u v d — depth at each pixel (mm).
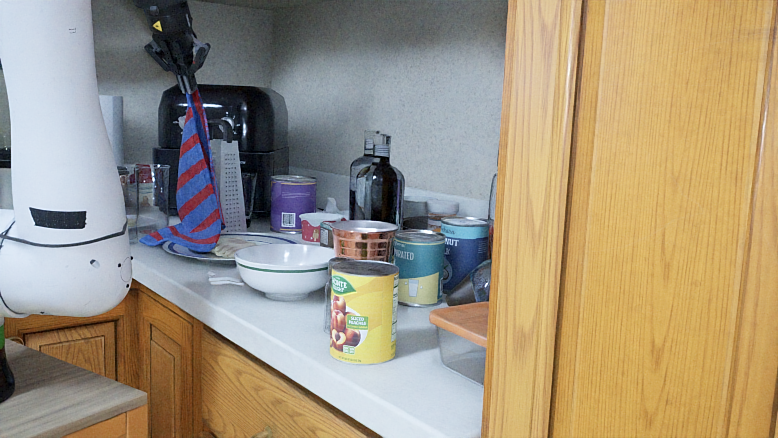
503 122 591
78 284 847
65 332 1289
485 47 1434
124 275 892
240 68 2066
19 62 762
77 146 805
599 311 505
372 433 768
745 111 416
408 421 660
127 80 1877
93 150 821
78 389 981
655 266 468
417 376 759
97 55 1822
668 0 450
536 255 546
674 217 455
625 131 480
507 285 572
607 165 492
